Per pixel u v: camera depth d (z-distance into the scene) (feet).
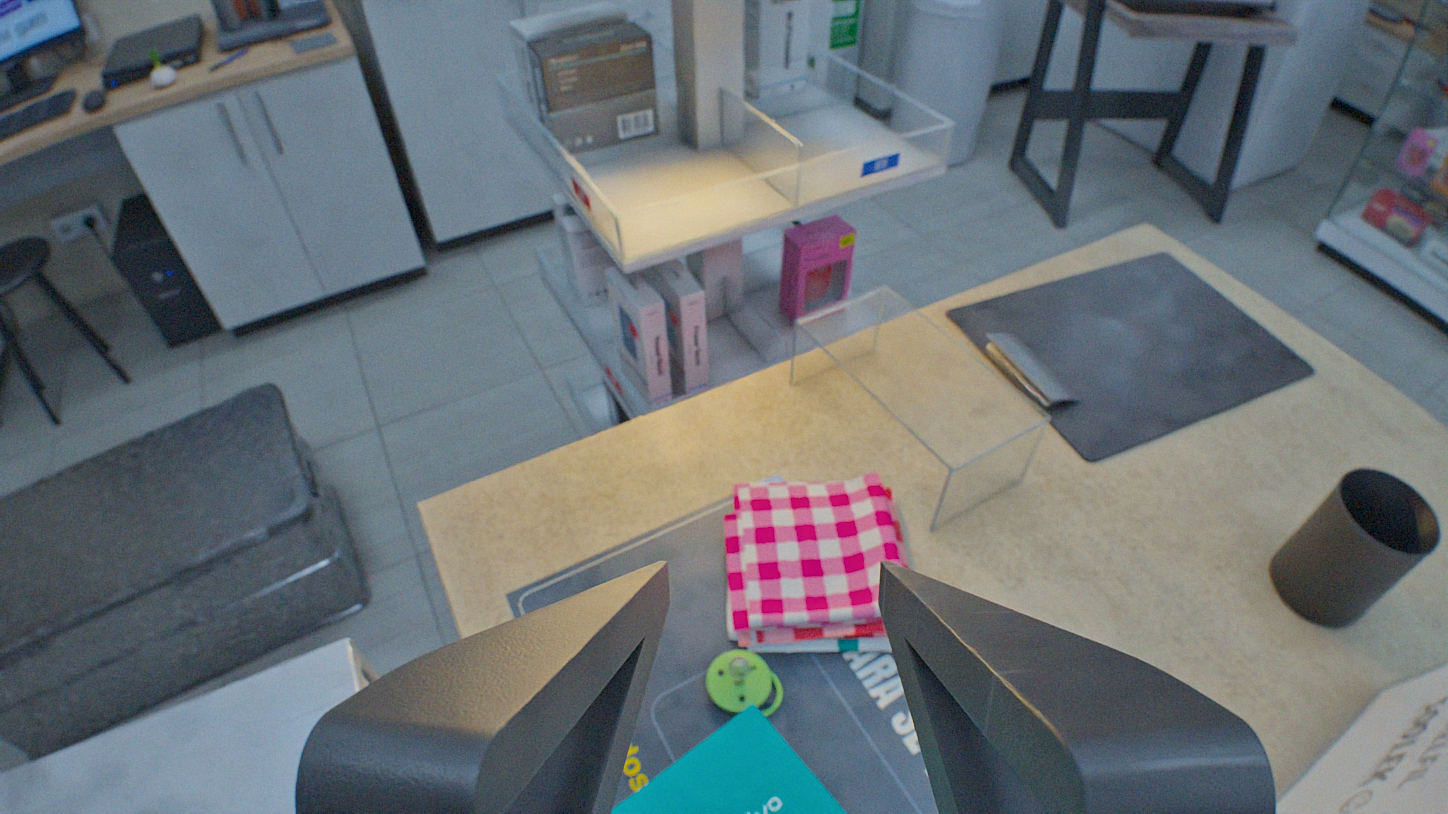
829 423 2.165
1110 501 1.953
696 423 2.172
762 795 1.127
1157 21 6.498
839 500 1.931
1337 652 1.621
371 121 6.256
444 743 0.228
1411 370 6.597
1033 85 8.343
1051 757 0.229
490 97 6.987
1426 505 1.522
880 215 8.446
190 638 4.329
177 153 5.594
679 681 1.629
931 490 1.989
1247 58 7.414
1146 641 1.669
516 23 2.741
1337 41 7.832
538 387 6.542
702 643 1.691
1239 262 7.819
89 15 5.898
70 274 7.329
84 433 6.225
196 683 4.573
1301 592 1.664
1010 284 2.625
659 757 1.515
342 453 6.027
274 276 6.703
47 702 3.957
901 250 7.946
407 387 6.565
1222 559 1.816
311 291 6.990
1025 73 10.632
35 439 6.180
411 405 6.406
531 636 0.323
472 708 0.250
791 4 2.889
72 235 6.992
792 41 3.006
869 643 1.658
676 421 2.178
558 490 2.005
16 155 4.857
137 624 4.033
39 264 5.604
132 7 6.117
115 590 3.810
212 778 1.366
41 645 3.682
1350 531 1.502
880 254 7.897
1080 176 9.093
